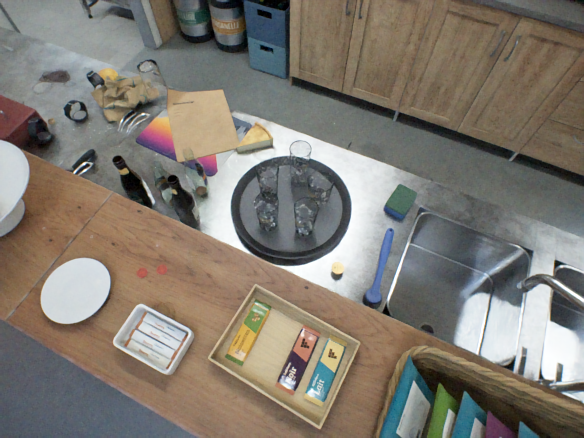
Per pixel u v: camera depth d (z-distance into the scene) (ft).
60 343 2.339
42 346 5.764
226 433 2.107
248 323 2.368
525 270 3.302
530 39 5.628
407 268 3.972
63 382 5.512
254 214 3.492
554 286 2.098
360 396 2.211
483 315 3.727
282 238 3.371
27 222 2.769
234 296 2.507
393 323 2.429
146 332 2.342
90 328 2.389
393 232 3.381
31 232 2.728
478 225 3.475
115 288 2.524
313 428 2.125
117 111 4.099
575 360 3.514
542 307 3.090
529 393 1.949
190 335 2.268
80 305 2.441
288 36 7.977
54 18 10.009
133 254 2.650
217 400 2.192
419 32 6.299
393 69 7.137
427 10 5.946
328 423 2.139
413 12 6.095
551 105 6.287
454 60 6.451
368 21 6.570
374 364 2.302
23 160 2.603
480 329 3.657
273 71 8.782
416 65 6.826
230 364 2.281
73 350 2.319
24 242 2.686
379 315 2.454
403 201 3.473
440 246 3.923
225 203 3.563
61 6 10.293
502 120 6.975
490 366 2.300
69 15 10.077
